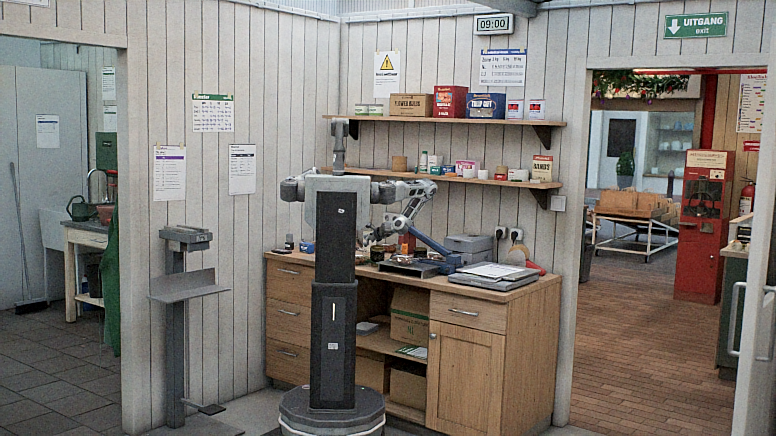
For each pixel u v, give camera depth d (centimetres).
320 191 354.0
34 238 651.1
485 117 416.5
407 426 410.9
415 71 462.7
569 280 413.4
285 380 457.2
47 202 657.4
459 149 448.7
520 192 426.9
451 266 397.9
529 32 414.9
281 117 458.5
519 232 425.0
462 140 446.9
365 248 467.5
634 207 977.6
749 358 248.7
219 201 425.0
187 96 399.1
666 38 370.9
